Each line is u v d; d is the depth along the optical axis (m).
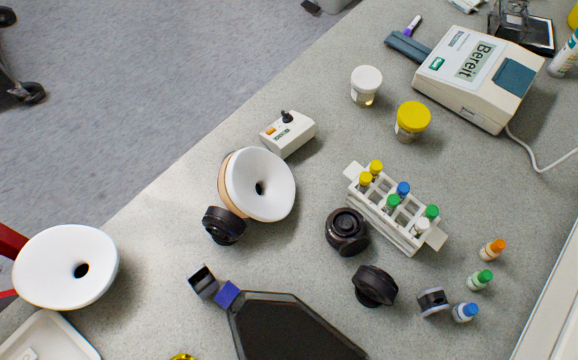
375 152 0.811
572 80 0.941
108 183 1.676
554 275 0.516
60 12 2.156
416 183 0.781
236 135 0.812
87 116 1.835
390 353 0.628
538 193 0.785
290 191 0.723
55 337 0.611
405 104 0.790
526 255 0.720
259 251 0.696
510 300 0.679
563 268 0.505
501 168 0.809
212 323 0.635
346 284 0.677
